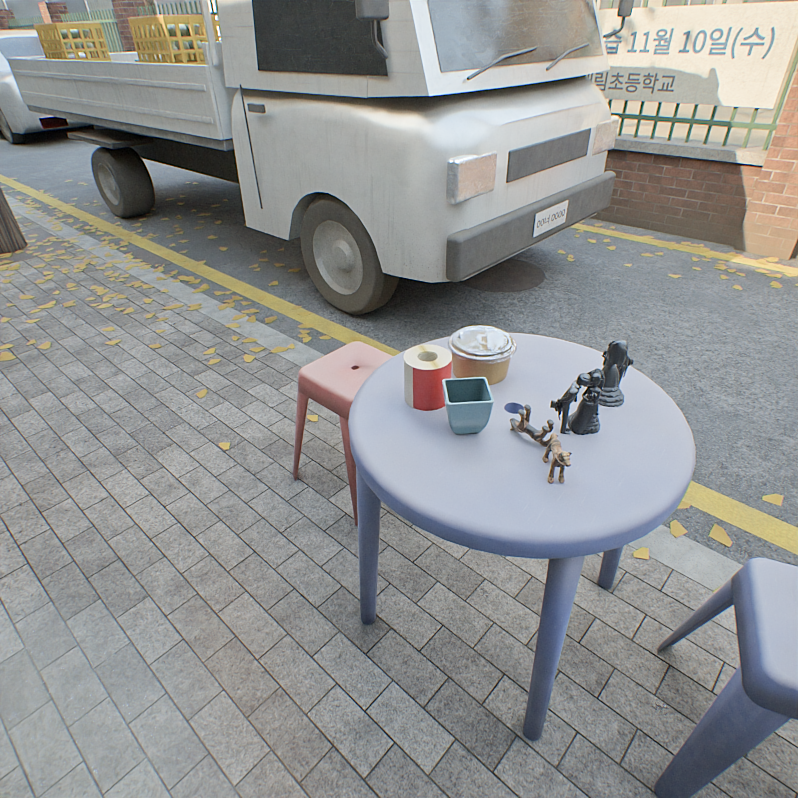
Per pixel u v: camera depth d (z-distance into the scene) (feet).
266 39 8.159
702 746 3.264
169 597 5.006
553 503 2.885
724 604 3.578
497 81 7.342
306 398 5.498
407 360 3.501
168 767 3.844
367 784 3.730
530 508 2.859
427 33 6.587
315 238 9.489
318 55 7.571
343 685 4.297
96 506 5.997
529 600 4.895
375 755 3.878
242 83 8.956
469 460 3.187
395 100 7.364
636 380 3.858
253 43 8.428
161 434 7.051
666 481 3.004
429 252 7.829
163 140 14.359
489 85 7.257
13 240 13.137
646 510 2.834
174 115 10.460
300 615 4.821
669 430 3.378
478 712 4.105
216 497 6.071
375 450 3.282
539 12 7.795
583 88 9.118
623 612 4.774
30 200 17.346
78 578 5.204
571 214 9.670
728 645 4.501
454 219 7.580
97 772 3.828
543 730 3.990
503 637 4.604
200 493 6.130
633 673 4.325
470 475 3.080
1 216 12.791
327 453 6.660
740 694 3.016
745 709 2.983
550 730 3.989
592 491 2.953
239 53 8.738
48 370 8.474
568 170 9.224
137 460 6.630
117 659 4.519
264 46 8.245
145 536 5.622
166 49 11.261
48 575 5.241
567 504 2.877
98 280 11.557
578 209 9.803
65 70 12.976
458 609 4.835
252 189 9.971
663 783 3.584
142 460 6.628
